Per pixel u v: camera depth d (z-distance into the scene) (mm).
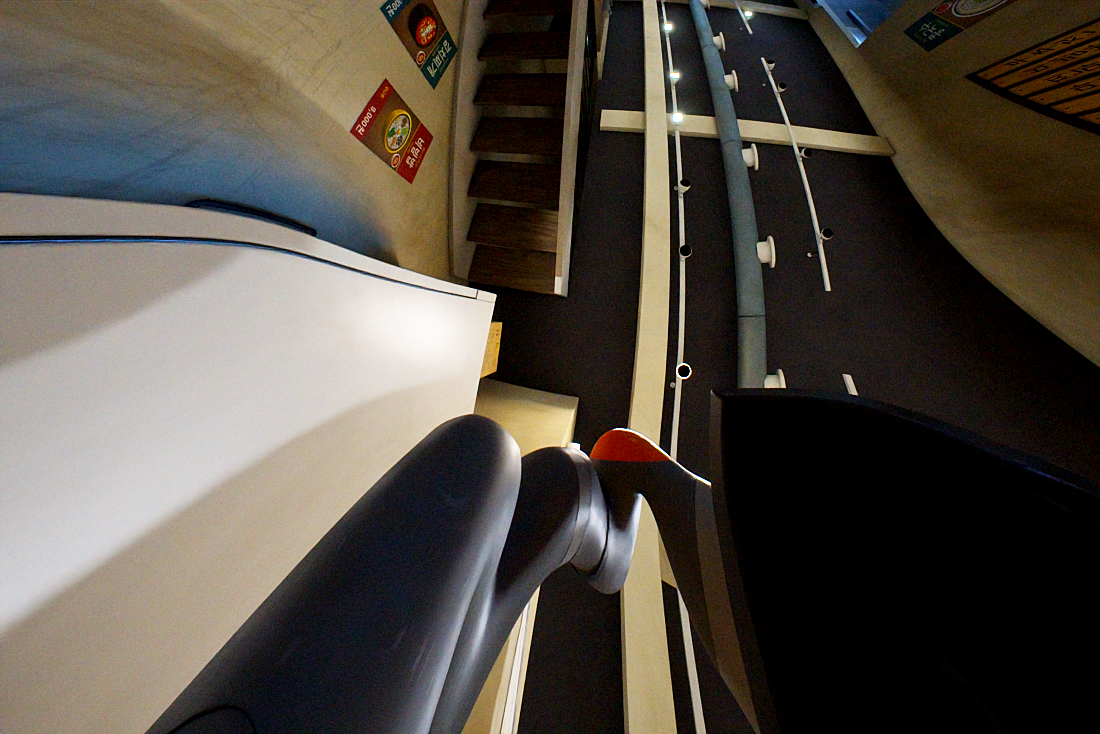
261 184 713
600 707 1163
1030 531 126
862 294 1816
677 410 1498
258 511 392
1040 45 1757
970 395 1514
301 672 142
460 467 228
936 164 2040
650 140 2478
